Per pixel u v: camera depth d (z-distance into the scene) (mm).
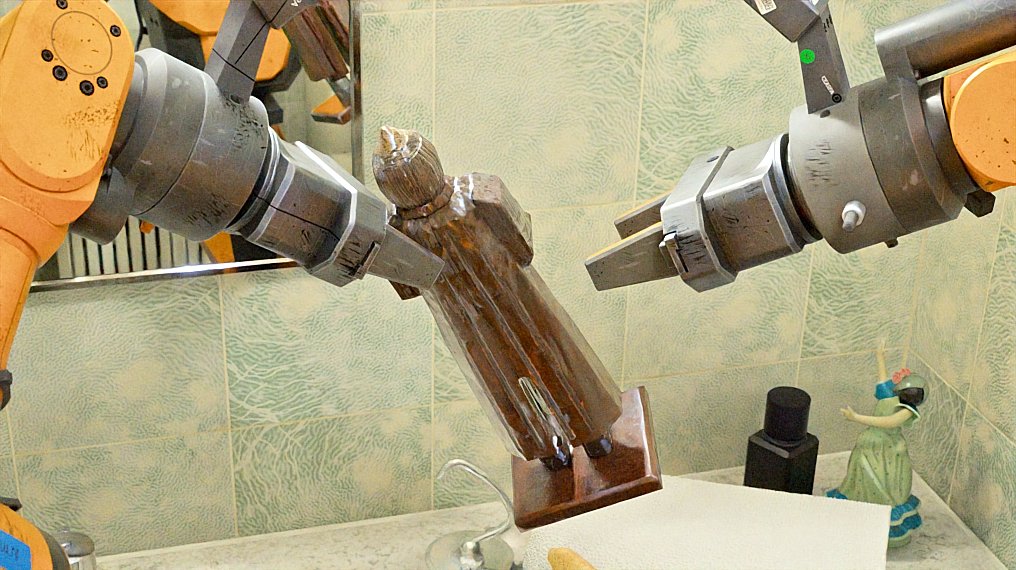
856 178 802
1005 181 752
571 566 1253
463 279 915
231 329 1426
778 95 1483
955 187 805
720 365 1606
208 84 803
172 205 797
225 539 1523
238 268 1364
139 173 776
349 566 1493
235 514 1517
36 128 704
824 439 1691
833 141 808
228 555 1503
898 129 790
